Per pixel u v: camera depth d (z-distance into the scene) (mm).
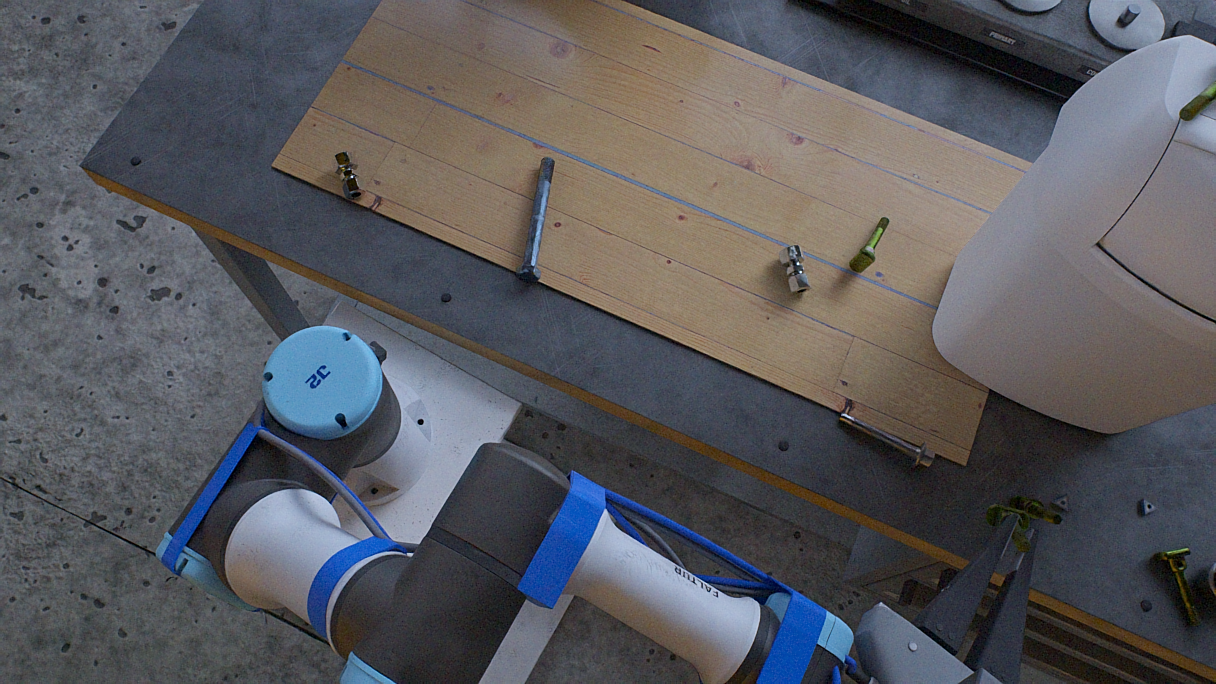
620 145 996
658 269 947
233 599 679
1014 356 837
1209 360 699
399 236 950
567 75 1023
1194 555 876
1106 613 853
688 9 1067
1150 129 613
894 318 941
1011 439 906
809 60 1050
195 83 1001
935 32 1058
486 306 928
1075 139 667
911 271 961
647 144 998
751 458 887
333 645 574
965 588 639
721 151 999
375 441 777
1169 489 897
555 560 560
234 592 668
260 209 952
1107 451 907
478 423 917
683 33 1050
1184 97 615
